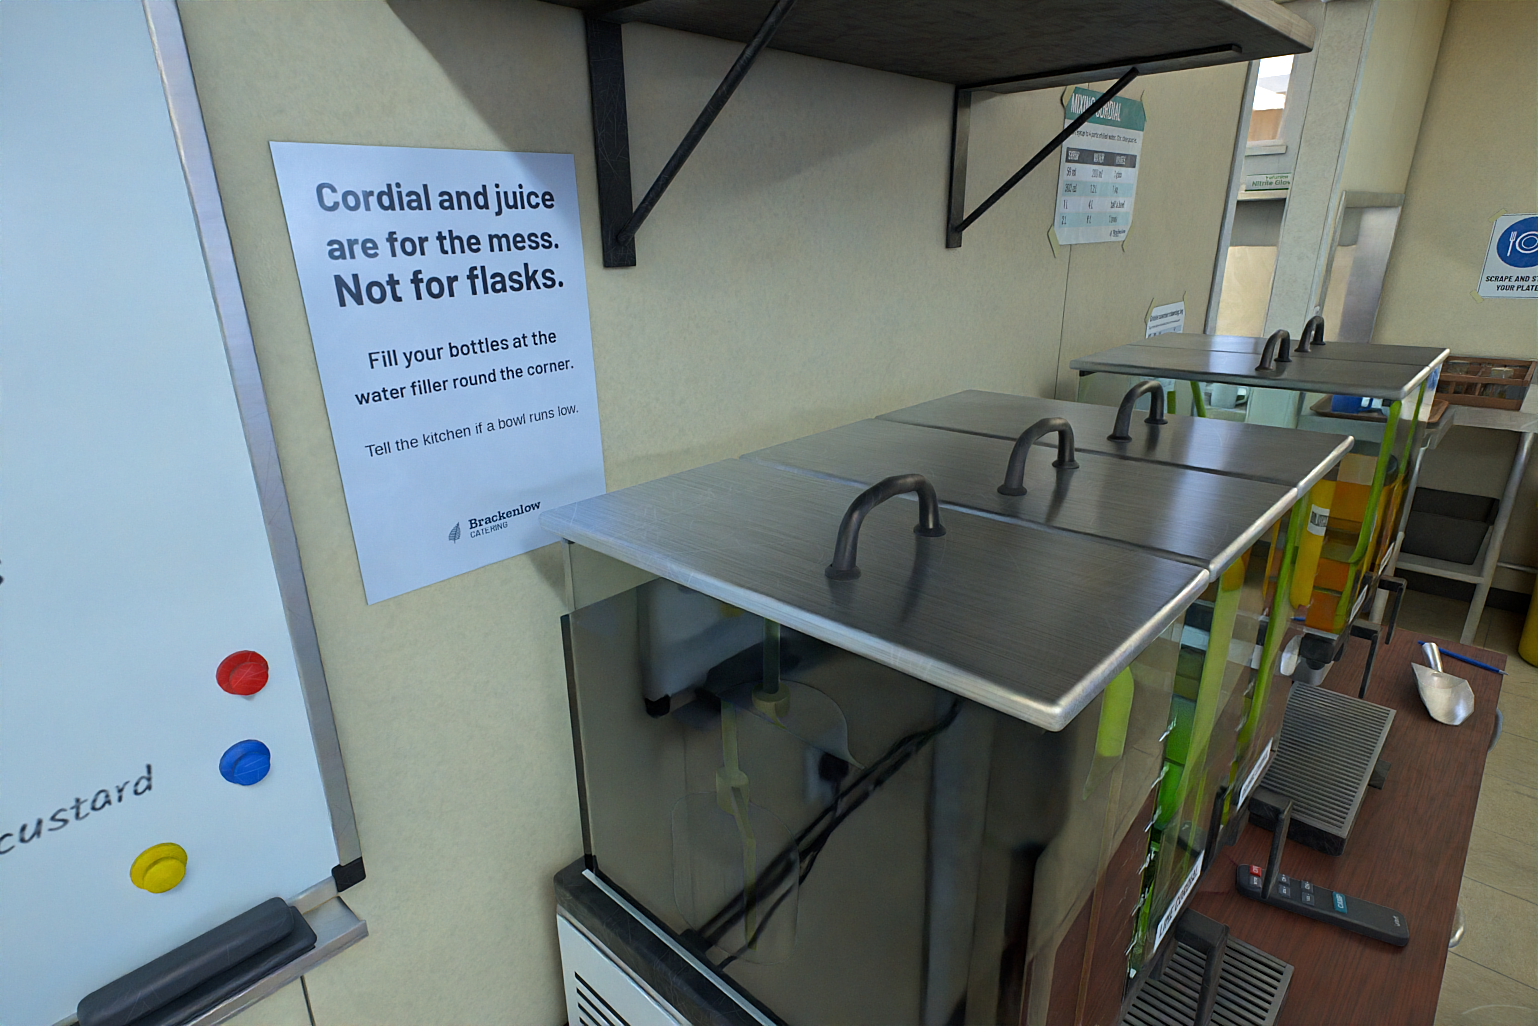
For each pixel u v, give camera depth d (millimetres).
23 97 402
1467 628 3001
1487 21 3041
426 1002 699
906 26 675
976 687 359
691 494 611
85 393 441
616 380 704
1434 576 3537
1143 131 1379
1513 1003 1732
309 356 526
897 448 727
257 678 517
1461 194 3194
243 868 553
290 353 518
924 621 409
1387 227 3296
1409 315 3382
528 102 596
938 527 521
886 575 463
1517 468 2803
